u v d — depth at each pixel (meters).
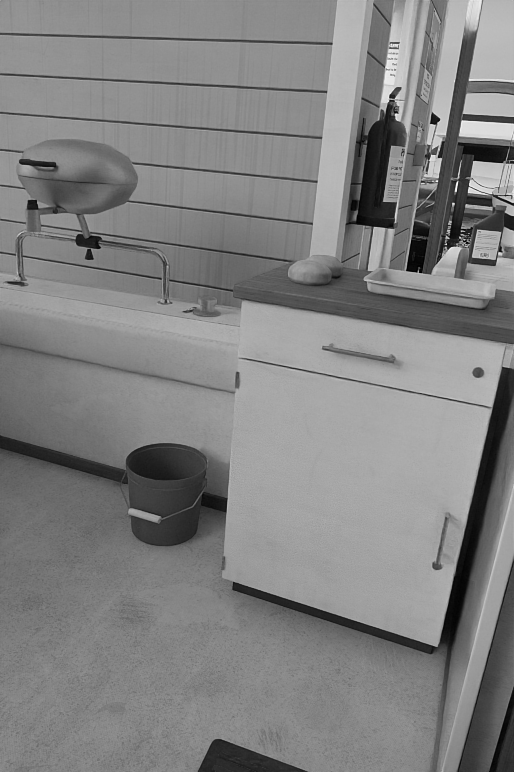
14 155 2.698
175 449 2.000
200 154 2.399
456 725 1.065
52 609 1.583
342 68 2.118
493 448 1.545
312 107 2.202
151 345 1.946
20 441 2.321
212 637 1.539
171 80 2.354
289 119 2.242
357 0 2.042
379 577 1.456
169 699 1.356
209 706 1.348
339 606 1.520
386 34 2.437
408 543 1.403
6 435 2.346
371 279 1.420
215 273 2.524
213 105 2.325
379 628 1.499
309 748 1.272
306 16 2.122
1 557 1.759
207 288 2.556
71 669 1.410
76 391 2.163
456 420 1.281
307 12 2.117
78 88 2.499
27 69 2.555
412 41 3.241
